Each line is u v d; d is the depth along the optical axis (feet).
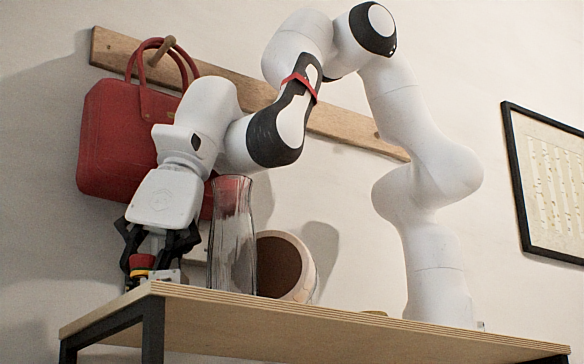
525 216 6.870
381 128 5.290
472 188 5.003
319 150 5.752
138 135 4.350
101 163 4.184
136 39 5.036
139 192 3.999
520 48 7.879
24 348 4.037
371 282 5.619
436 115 6.710
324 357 4.723
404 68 5.269
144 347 3.277
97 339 3.795
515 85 7.597
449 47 7.158
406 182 5.194
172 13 5.363
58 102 4.623
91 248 4.439
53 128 4.548
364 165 5.980
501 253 6.605
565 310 6.866
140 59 4.677
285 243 4.214
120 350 4.338
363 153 6.017
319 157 5.728
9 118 4.409
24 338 4.054
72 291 4.289
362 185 5.894
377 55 5.149
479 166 5.017
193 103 4.191
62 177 4.479
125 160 4.250
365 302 5.521
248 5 5.819
